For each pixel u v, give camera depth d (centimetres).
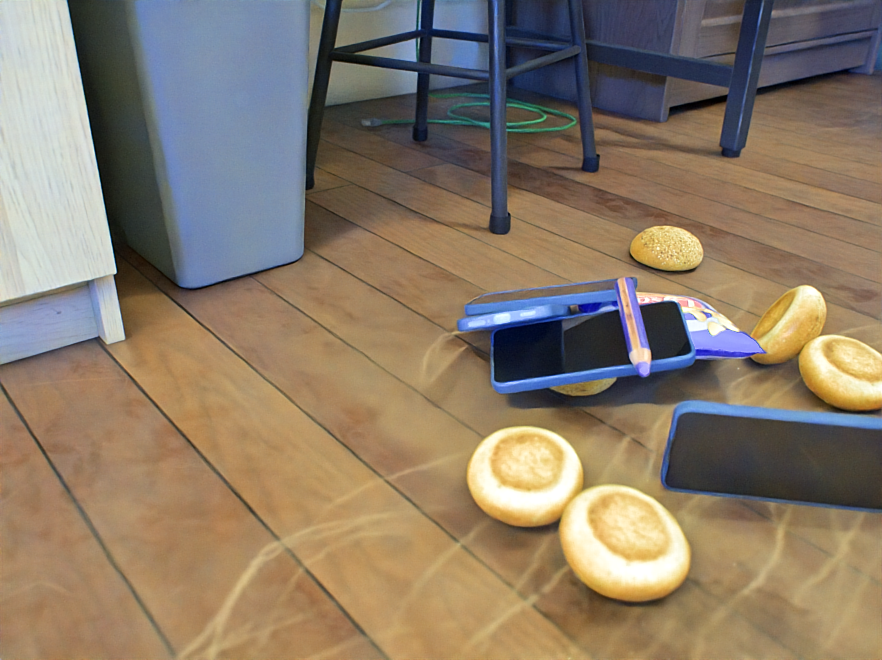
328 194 106.7
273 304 78.0
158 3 66.2
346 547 49.3
